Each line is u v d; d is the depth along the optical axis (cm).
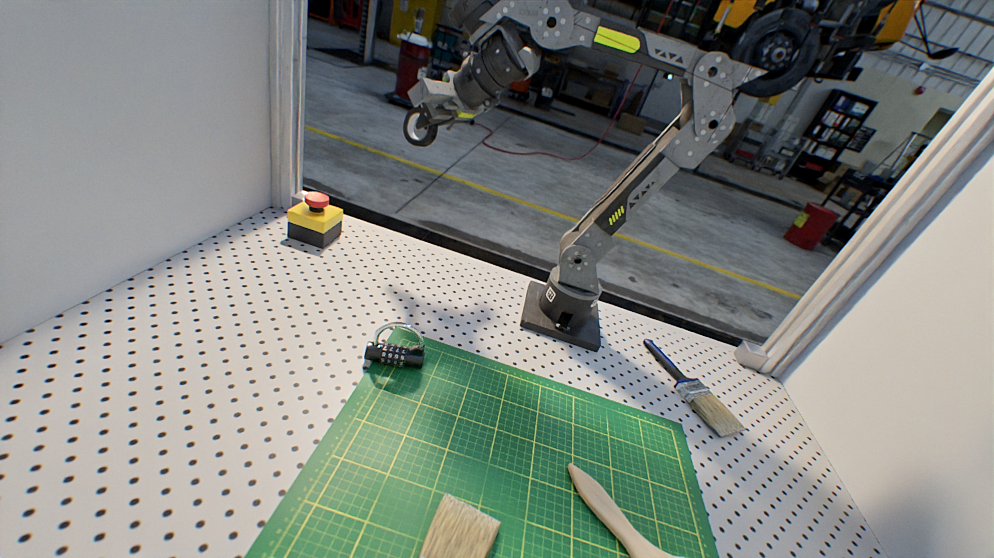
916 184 60.2
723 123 53.7
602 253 65.7
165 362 46.1
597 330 73.2
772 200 719.1
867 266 66.7
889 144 1021.7
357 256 74.3
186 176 58.4
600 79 1012.5
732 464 57.4
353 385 50.6
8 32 35.3
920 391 54.2
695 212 492.2
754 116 948.8
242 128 65.9
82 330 46.5
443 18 1071.5
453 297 72.0
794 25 517.1
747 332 267.2
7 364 41.1
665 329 84.0
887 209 64.3
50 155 41.4
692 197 556.1
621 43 50.7
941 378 52.3
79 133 43.3
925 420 52.5
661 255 340.1
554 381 60.9
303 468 40.4
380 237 82.1
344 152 333.3
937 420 51.2
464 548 37.0
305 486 39.1
